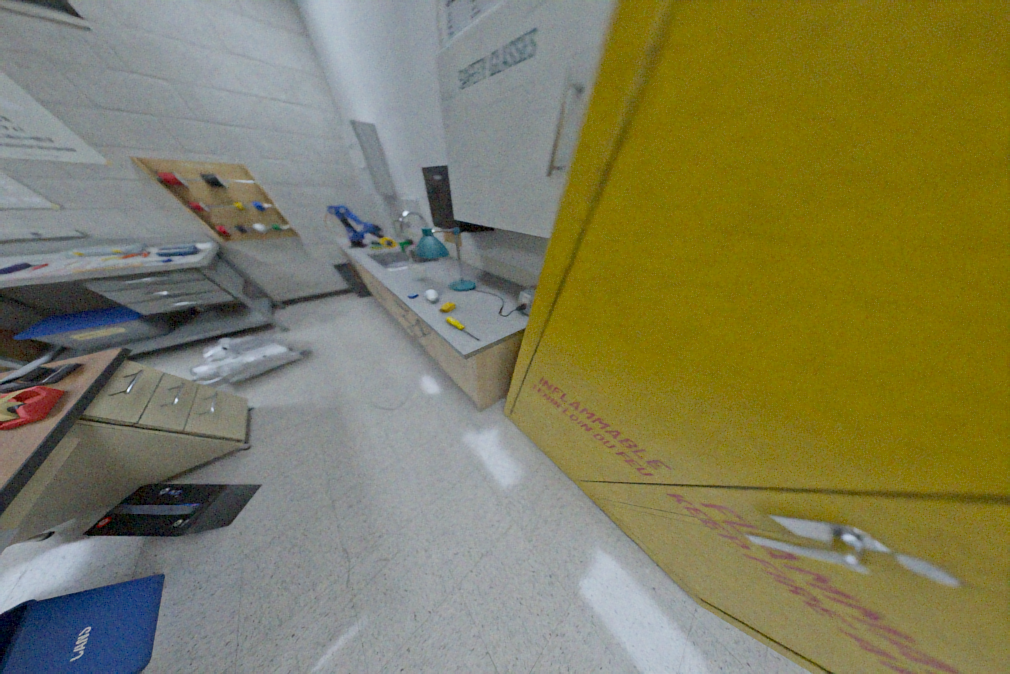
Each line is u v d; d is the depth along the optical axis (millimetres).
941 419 166
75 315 1385
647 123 195
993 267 125
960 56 105
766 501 314
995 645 214
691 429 343
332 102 1563
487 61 432
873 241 147
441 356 1188
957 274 133
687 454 378
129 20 1038
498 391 1194
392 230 2240
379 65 1005
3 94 992
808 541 300
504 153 517
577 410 586
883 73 119
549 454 1027
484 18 395
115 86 1117
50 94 1046
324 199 1902
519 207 573
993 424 151
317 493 927
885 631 288
